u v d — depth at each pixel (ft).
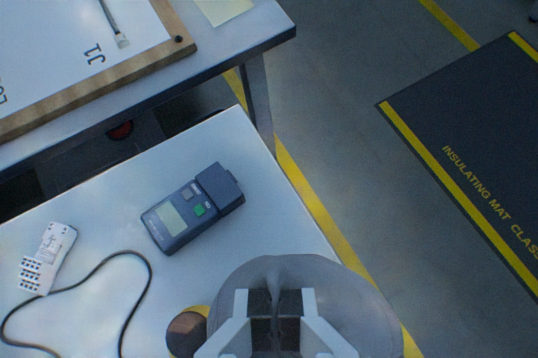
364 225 4.830
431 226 4.769
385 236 4.759
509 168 4.973
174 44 2.195
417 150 5.157
